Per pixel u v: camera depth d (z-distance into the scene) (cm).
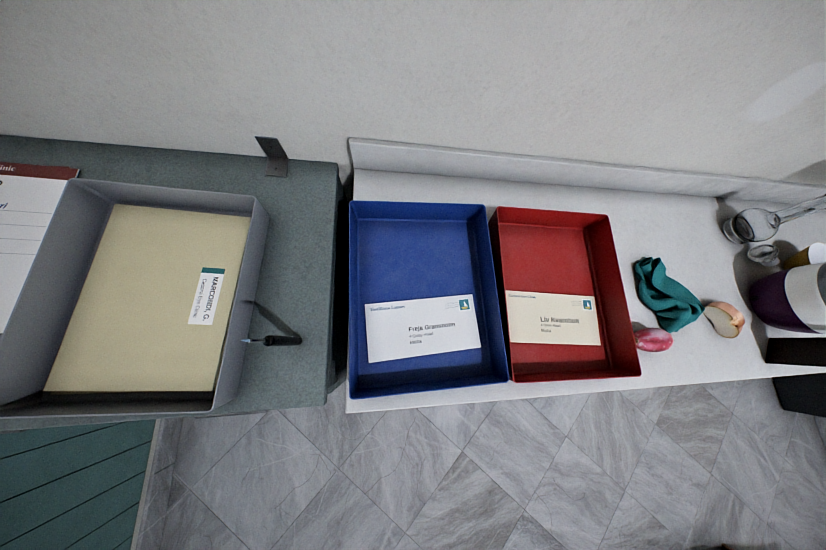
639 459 138.3
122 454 84.3
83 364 34.5
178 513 100.5
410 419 123.3
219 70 33.0
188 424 107.8
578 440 135.0
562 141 47.3
